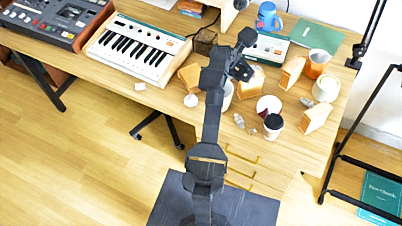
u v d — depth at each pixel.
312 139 1.142
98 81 1.319
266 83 1.282
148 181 1.857
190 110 1.227
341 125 1.979
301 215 1.723
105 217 1.756
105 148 1.981
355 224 1.689
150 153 1.952
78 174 1.896
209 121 0.796
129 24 1.400
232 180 1.551
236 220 1.120
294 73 1.197
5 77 2.316
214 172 0.756
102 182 1.864
